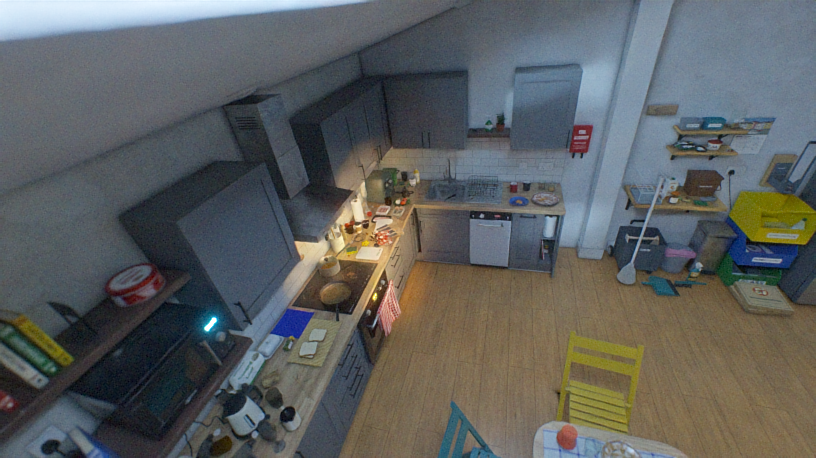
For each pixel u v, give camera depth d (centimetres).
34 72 23.5
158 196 157.0
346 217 349.5
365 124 305.6
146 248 152.0
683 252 356.9
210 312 152.3
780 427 238.4
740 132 289.5
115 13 20.5
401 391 289.3
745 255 322.9
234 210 164.6
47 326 123.9
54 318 125.7
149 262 158.2
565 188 379.7
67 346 121.3
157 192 159.7
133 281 136.4
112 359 135.6
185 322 148.4
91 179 134.0
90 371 131.8
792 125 293.3
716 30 270.6
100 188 137.2
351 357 250.2
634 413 255.9
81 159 118.0
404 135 358.6
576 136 340.7
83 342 121.9
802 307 317.0
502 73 328.8
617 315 331.0
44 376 108.8
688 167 334.2
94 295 137.6
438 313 356.4
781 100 285.4
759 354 283.8
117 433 137.6
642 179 352.3
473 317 347.2
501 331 329.5
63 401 130.0
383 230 334.5
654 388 269.6
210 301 164.8
